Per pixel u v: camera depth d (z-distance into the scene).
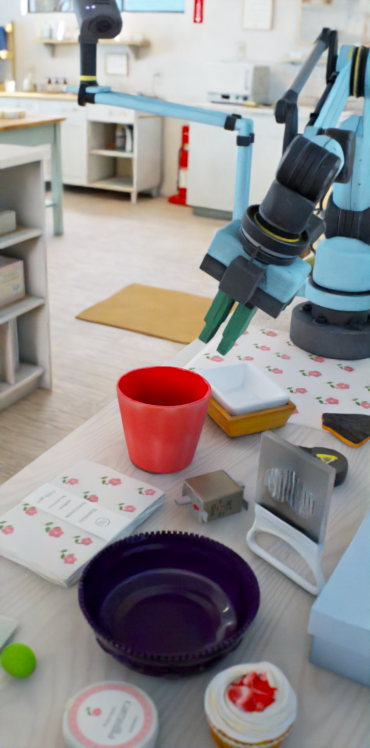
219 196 5.227
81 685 0.534
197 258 4.414
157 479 0.798
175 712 0.515
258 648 0.576
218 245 0.695
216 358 1.100
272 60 5.180
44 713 0.508
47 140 4.467
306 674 0.552
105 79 5.888
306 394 1.000
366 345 1.106
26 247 2.544
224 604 0.606
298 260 0.705
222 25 5.253
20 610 0.604
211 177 5.200
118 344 3.166
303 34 4.983
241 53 5.261
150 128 5.639
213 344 1.150
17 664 0.524
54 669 0.547
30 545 0.665
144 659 0.509
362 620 0.523
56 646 0.569
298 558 0.683
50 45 5.962
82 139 5.698
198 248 4.621
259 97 5.091
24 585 0.633
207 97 5.141
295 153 0.623
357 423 0.912
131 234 4.883
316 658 0.557
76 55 5.930
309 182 0.628
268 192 0.659
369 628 0.516
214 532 0.716
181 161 5.656
